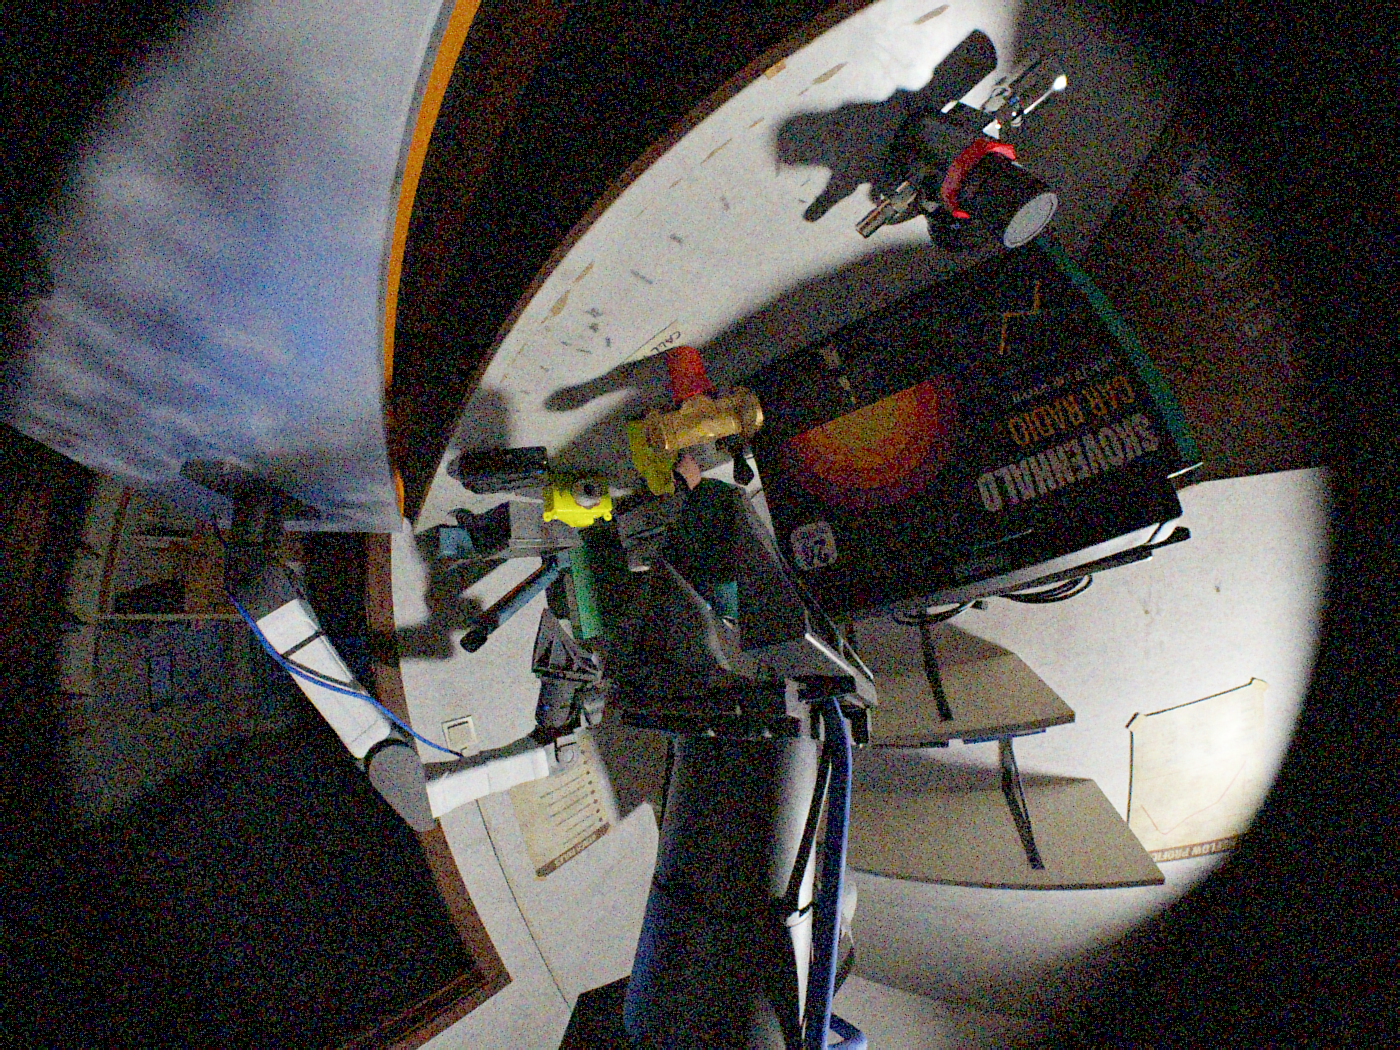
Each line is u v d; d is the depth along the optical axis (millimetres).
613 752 794
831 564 196
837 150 70
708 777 68
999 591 148
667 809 70
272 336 73
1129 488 55
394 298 123
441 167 244
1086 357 70
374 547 520
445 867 305
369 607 470
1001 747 270
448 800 211
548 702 369
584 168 429
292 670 150
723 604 143
